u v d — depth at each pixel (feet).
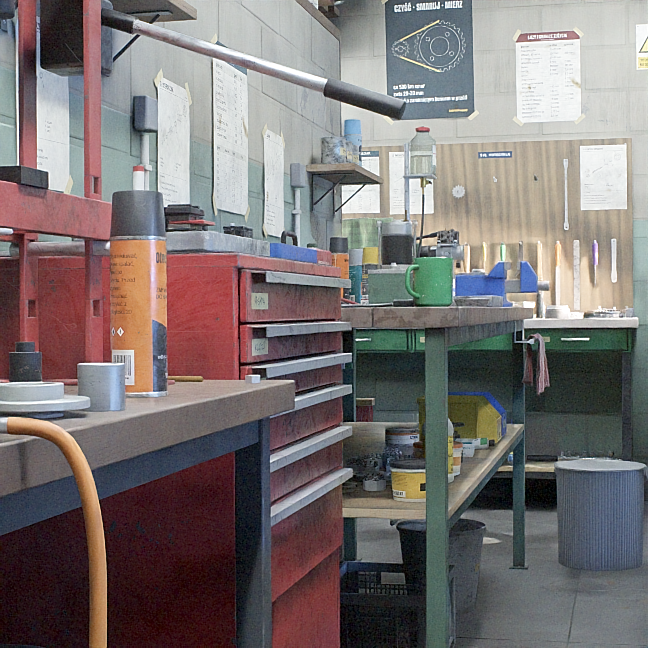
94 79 5.544
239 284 6.163
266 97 12.188
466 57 20.234
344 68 20.681
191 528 6.098
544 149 19.932
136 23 5.670
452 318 8.183
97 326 5.567
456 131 20.296
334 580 8.078
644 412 19.699
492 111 20.161
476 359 20.261
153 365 4.743
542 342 14.388
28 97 5.602
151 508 6.141
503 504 19.555
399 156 20.435
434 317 8.209
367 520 18.184
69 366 6.227
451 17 20.275
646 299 19.670
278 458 6.341
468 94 20.235
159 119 9.311
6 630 6.317
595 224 19.772
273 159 12.348
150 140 9.173
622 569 14.519
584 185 19.800
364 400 15.450
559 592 13.429
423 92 20.392
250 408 5.143
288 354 6.849
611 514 14.475
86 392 4.074
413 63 20.423
